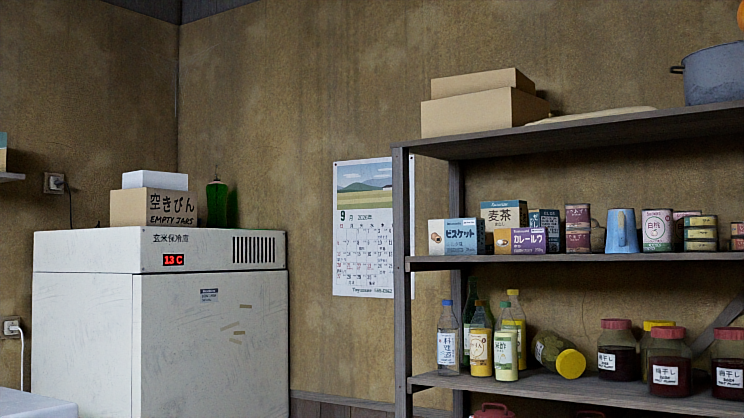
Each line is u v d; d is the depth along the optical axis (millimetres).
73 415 2172
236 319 2612
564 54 2224
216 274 2542
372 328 2614
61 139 2845
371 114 2666
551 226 2073
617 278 2091
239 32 3123
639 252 1817
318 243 2789
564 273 2189
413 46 2567
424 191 2509
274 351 2770
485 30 2395
